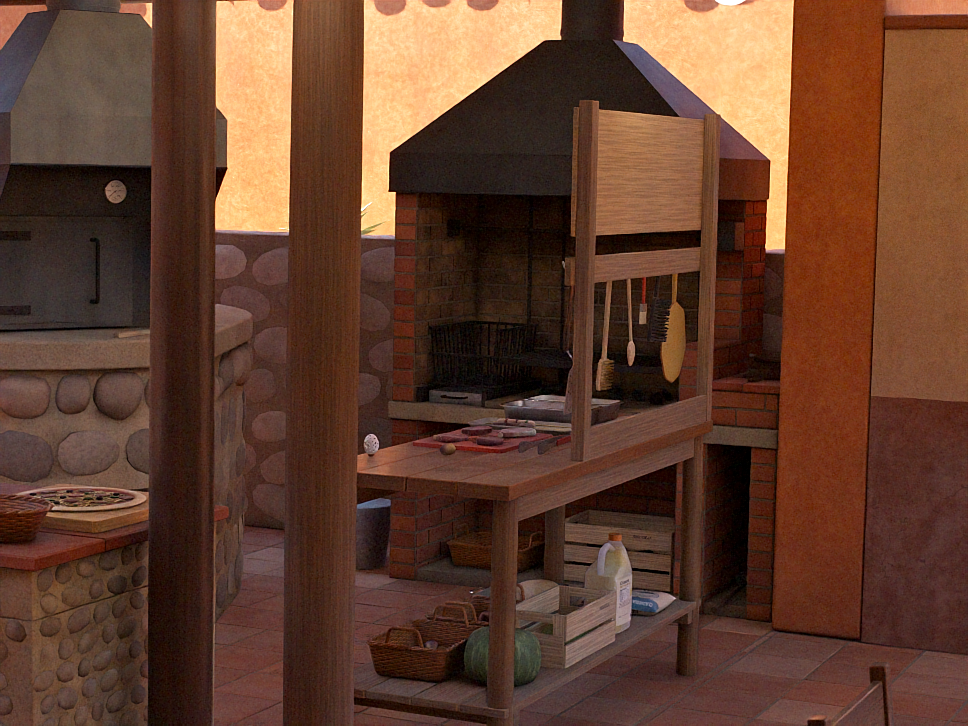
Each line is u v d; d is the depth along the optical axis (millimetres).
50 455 6682
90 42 6661
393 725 6163
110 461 6771
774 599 7528
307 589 3877
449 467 5608
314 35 3777
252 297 9391
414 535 8314
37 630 3856
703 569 7790
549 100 8012
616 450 6022
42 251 7002
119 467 6798
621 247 8461
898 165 7199
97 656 4037
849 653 7219
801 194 7359
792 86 7343
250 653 7035
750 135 9282
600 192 5885
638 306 8454
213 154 3990
